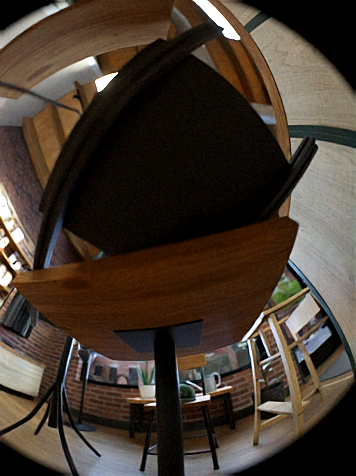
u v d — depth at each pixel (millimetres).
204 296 236
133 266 198
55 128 1679
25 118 1446
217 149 176
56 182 170
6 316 1023
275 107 179
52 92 1240
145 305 244
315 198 188
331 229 151
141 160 188
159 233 249
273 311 395
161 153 183
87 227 242
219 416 462
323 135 89
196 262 192
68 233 2737
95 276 205
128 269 198
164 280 209
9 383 435
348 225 94
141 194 214
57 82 1051
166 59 85
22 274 253
